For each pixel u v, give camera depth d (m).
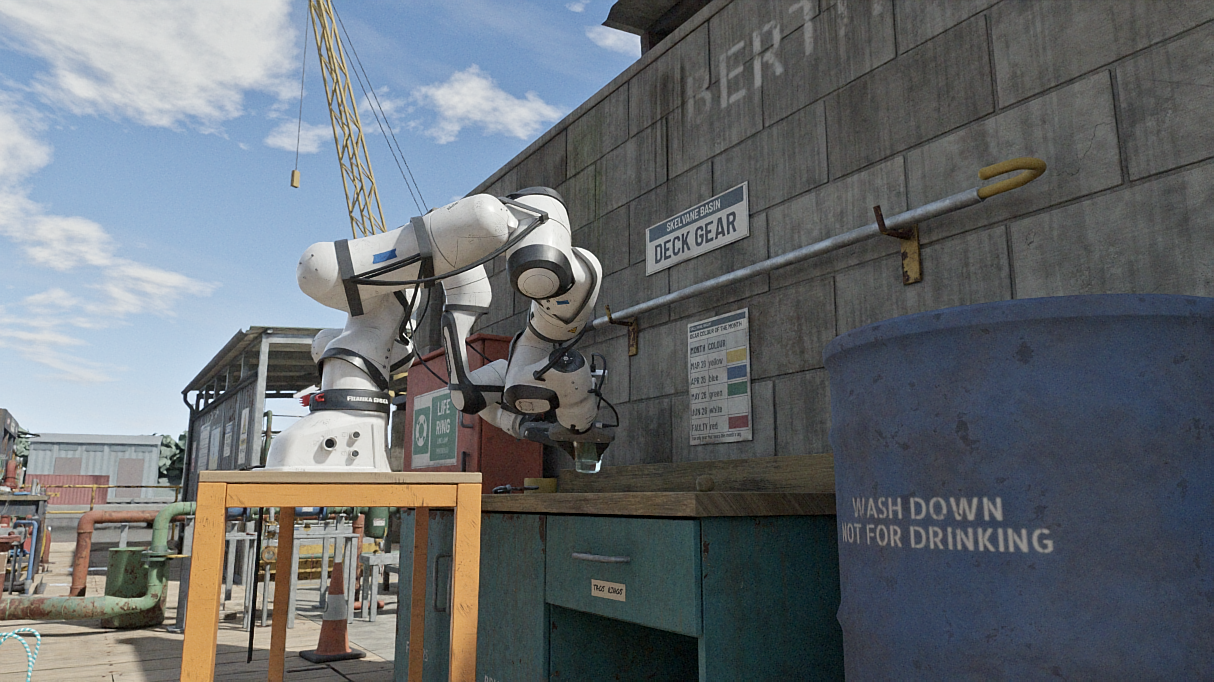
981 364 0.996
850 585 1.147
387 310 1.450
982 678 0.944
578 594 1.645
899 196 1.863
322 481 1.170
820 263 2.049
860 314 1.924
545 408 1.669
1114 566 0.906
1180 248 1.362
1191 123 1.367
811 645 1.454
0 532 7.463
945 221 1.752
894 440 1.067
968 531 0.977
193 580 1.103
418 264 1.364
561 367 1.621
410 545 2.498
